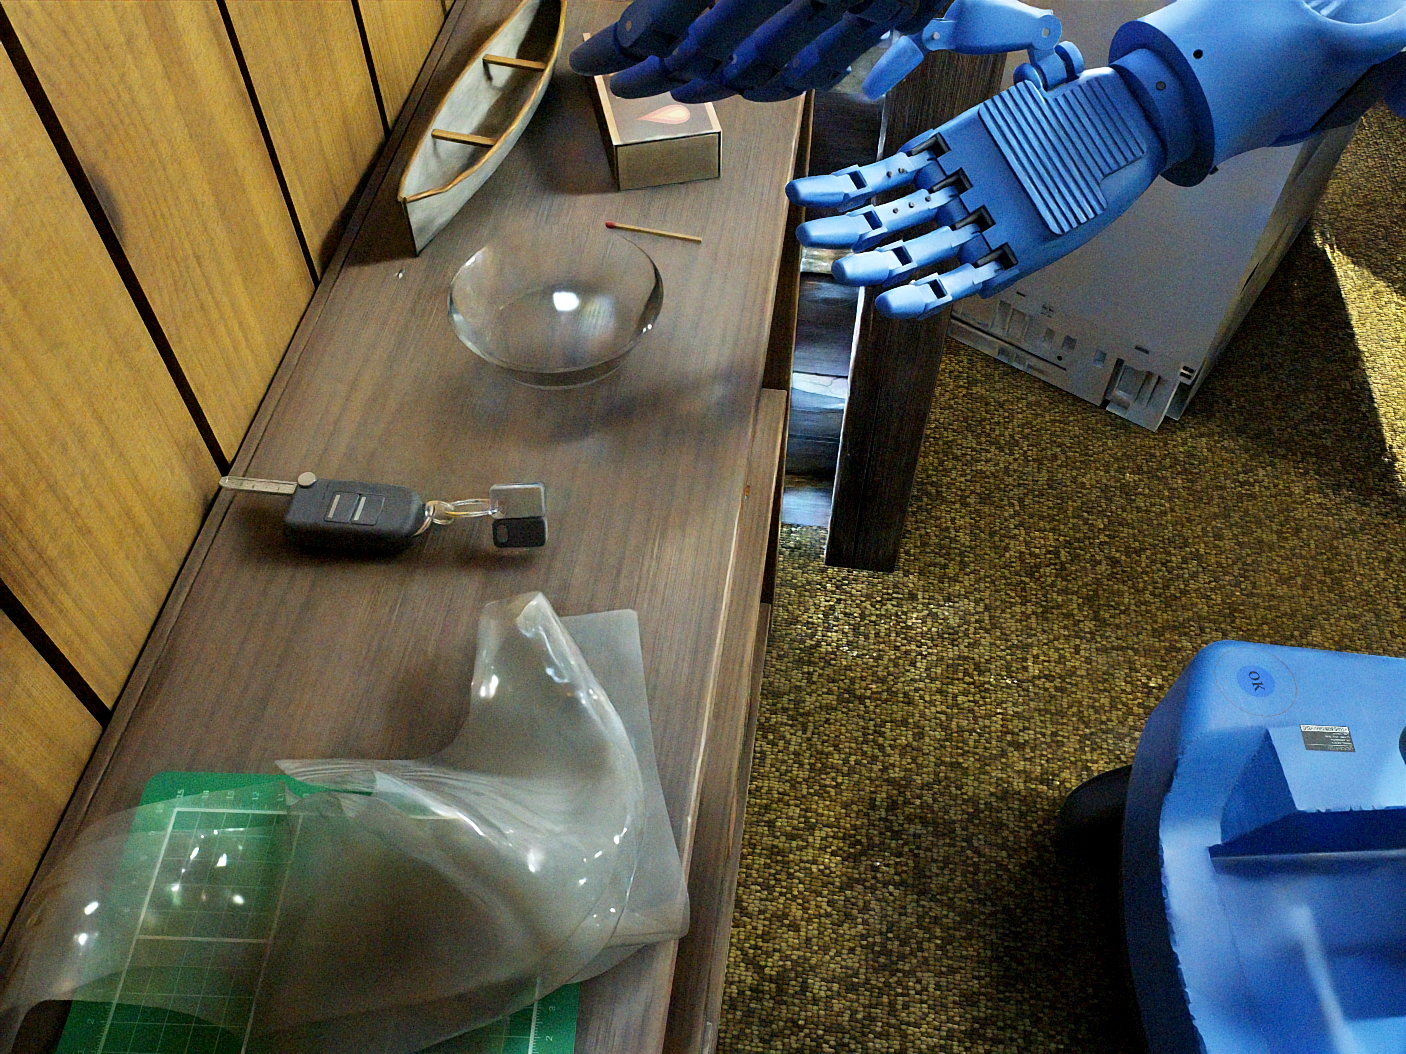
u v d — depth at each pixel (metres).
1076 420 1.673
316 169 0.653
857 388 1.267
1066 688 1.422
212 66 0.535
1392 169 2.004
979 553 1.539
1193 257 1.441
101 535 0.490
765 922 1.258
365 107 0.709
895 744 1.379
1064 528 1.562
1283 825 0.945
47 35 0.424
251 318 0.596
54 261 0.442
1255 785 0.963
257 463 0.589
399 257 0.679
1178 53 0.516
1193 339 1.518
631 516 0.570
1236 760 0.972
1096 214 0.530
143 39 0.481
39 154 0.427
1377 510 1.580
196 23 0.518
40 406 0.443
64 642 0.473
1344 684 0.994
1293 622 1.477
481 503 0.557
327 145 0.663
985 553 1.539
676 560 0.555
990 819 1.325
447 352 0.634
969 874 1.288
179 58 0.508
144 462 0.516
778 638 1.463
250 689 0.515
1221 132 0.523
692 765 0.494
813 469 1.456
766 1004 1.209
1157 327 1.538
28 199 0.424
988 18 0.521
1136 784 1.073
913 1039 1.189
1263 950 0.942
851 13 0.358
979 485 1.605
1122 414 1.669
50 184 0.435
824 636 1.465
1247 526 1.564
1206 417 1.676
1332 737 0.965
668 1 0.343
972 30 0.522
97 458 0.482
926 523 1.567
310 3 0.624
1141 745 1.105
